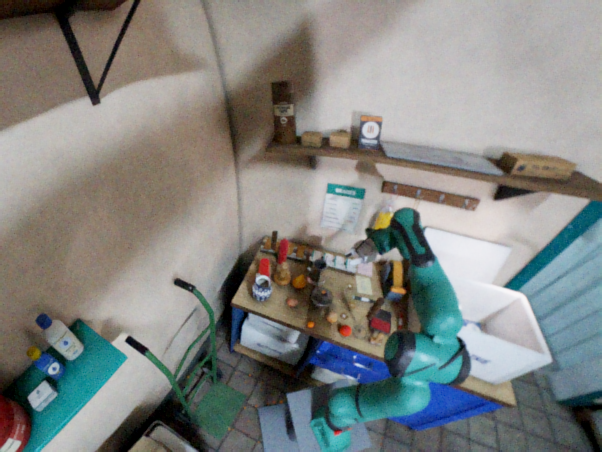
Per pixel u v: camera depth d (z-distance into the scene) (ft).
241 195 4.550
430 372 0.749
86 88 1.633
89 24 1.427
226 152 3.760
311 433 2.114
